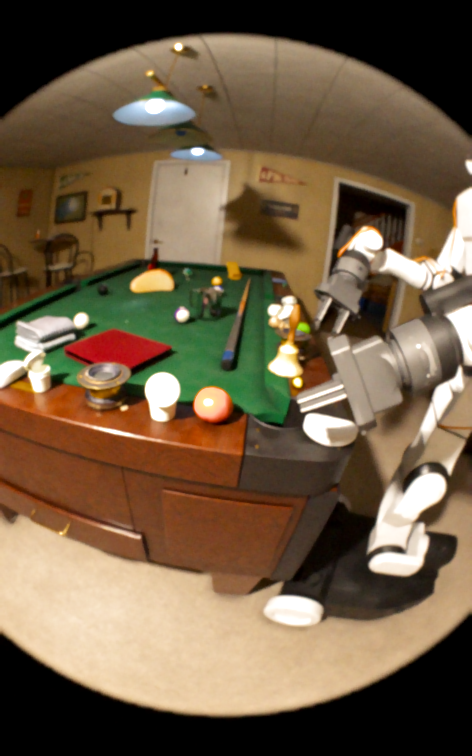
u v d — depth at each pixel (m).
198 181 3.135
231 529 0.561
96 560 0.950
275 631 0.751
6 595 0.606
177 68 0.862
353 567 0.852
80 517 0.624
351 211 5.279
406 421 2.070
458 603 0.600
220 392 0.516
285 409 0.633
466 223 0.431
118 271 1.986
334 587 0.782
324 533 0.985
